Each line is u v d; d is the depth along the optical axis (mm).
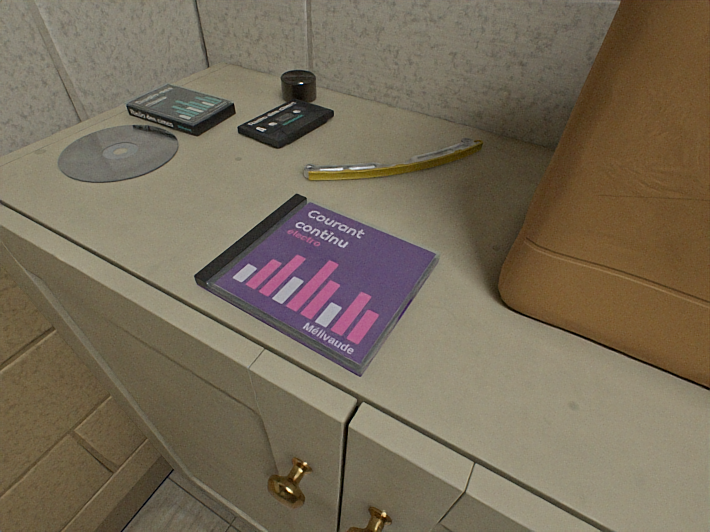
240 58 608
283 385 250
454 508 231
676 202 195
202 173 407
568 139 205
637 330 248
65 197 374
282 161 426
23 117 455
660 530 198
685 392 250
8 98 436
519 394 247
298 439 299
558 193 220
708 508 205
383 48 490
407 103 519
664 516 202
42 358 594
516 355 266
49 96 470
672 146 181
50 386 624
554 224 231
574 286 251
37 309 557
